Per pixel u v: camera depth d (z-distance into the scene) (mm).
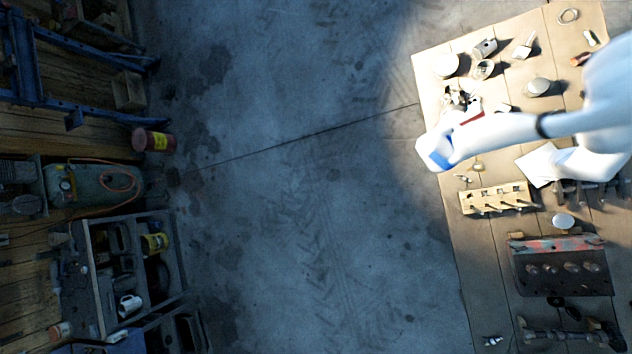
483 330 1006
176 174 2756
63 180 2010
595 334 829
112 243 2398
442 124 653
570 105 873
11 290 1975
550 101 894
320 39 2062
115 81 2724
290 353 2311
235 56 2408
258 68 2312
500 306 980
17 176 1873
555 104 889
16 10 1975
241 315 2520
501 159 958
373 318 1991
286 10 2173
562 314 907
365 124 1948
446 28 1704
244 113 2396
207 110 2578
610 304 855
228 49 2438
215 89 2524
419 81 1058
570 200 884
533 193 924
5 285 1953
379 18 1872
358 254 2016
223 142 2513
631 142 444
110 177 2249
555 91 887
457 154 543
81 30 2784
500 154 958
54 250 2105
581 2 850
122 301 2434
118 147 2765
